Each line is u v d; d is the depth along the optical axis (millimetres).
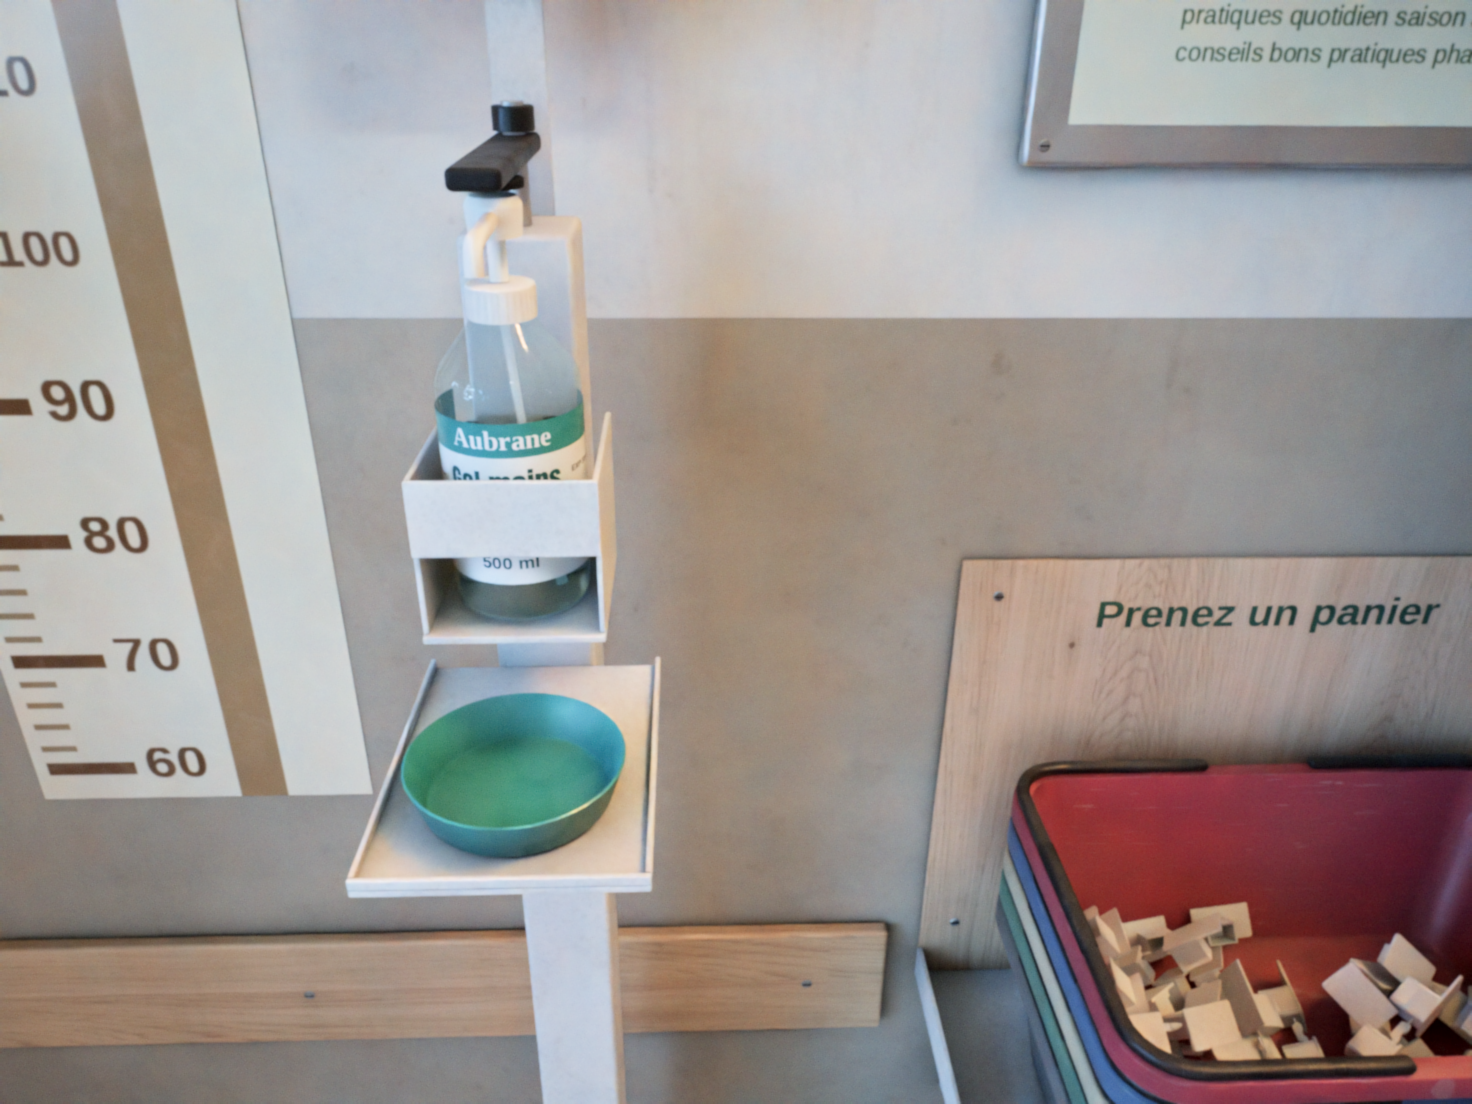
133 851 907
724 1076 1056
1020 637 839
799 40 651
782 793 904
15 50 638
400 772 582
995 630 835
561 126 668
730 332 728
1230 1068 603
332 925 951
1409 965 772
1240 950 879
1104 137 669
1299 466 787
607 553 571
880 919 971
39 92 648
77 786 874
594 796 561
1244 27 644
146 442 748
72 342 715
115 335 714
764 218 697
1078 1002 687
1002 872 863
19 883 918
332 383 734
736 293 718
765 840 926
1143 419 767
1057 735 882
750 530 795
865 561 809
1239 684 866
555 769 580
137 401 735
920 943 980
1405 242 718
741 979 977
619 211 692
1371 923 889
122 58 642
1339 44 650
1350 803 857
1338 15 642
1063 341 739
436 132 667
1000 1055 917
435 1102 1058
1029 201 698
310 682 839
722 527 793
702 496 781
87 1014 967
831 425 761
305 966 951
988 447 772
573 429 536
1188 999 788
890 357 740
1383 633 849
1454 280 731
